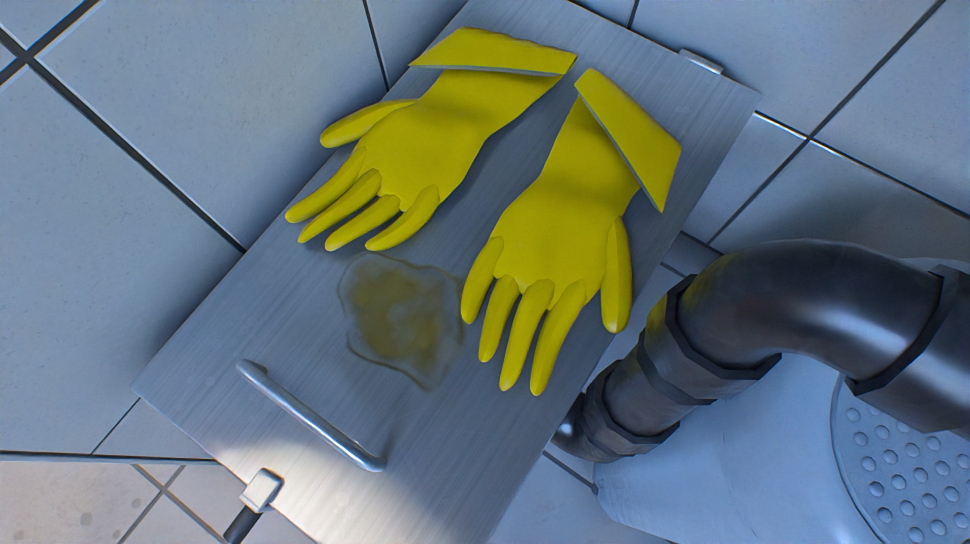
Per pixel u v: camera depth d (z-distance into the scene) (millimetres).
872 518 321
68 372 357
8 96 239
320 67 403
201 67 315
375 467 332
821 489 329
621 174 416
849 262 202
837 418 341
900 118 433
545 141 441
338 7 384
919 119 425
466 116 433
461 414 370
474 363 382
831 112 466
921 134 433
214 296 405
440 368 381
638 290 396
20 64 238
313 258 412
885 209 513
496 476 356
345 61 424
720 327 234
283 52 363
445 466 359
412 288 401
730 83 455
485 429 366
